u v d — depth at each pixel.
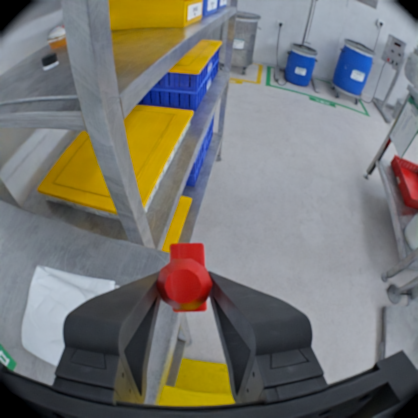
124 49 0.324
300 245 1.218
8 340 0.188
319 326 0.965
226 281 0.117
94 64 0.162
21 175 0.581
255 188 1.424
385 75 2.253
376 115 2.253
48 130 0.658
